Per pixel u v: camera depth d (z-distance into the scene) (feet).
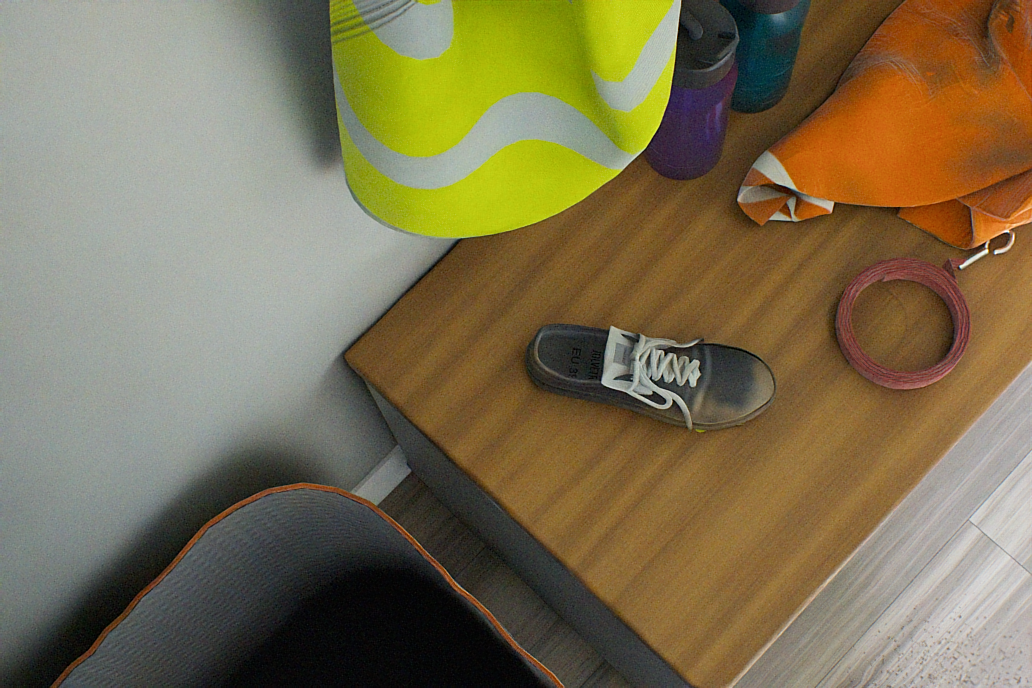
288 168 3.406
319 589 5.791
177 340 3.596
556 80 3.050
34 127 2.578
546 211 3.502
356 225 3.928
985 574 5.738
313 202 3.632
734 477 4.353
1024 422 5.885
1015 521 5.785
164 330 3.505
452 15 2.528
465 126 2.987
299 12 2.971
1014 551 5.756
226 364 3.920
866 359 4.360
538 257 4.556
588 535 4.328
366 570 5.806
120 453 3.806
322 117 3.358
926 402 4.386
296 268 3.830
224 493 4.604
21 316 2.979
